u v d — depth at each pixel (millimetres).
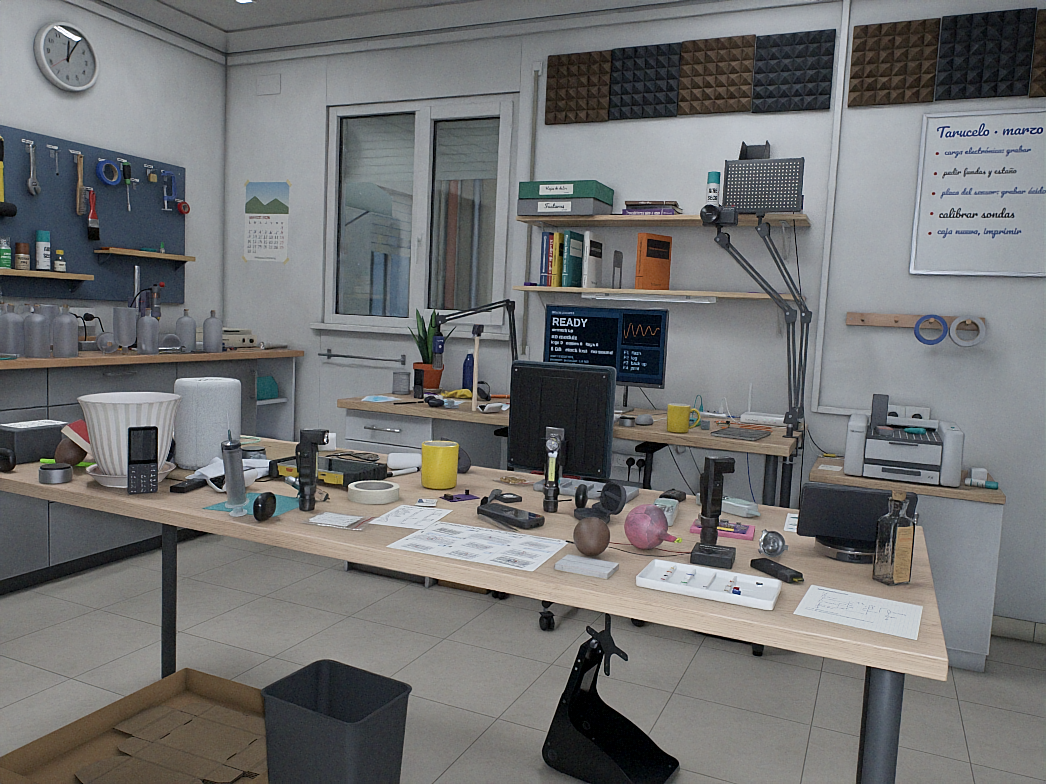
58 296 3564
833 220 3177
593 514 1529
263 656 2558
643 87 3433
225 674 2423
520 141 3700
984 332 2915
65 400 3065
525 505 1590
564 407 2838
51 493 1560
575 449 2831
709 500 1358
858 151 3125
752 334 3332
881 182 3099
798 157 3215
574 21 3535
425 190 3924
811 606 1089
